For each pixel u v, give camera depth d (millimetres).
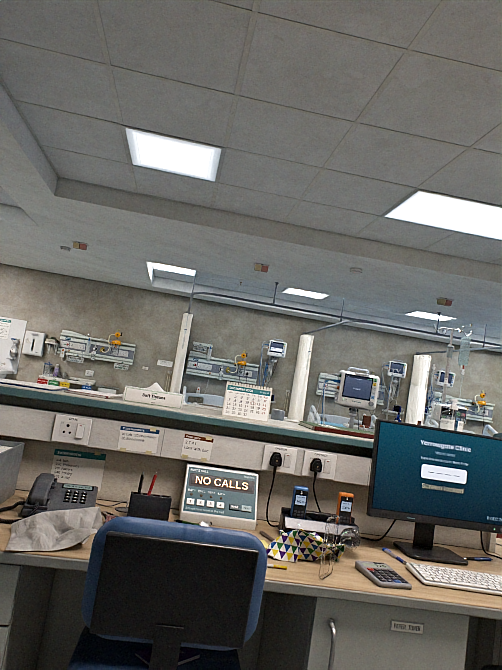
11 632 1339
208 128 3009
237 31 2152
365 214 3972
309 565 1521
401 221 3984
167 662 1199
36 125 3353
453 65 2153
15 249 6828
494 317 6270
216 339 8553
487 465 1876
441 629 1443
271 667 1716
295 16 2014
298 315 8631
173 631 1204
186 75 2520
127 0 2081
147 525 1222
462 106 2421
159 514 1716
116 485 1886
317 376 8740
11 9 2259
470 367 9110
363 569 1521
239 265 5649
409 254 4614
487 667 1726
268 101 2628
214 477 1852
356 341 8867
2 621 1298
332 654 1355
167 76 2556
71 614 1841
